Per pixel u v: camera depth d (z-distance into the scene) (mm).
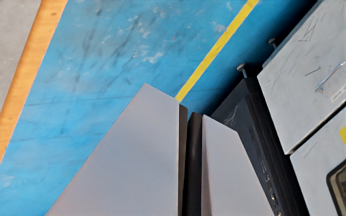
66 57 2014
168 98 101
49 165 2709
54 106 2267
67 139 2547
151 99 96
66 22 1848
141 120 87
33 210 3125
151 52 2185
